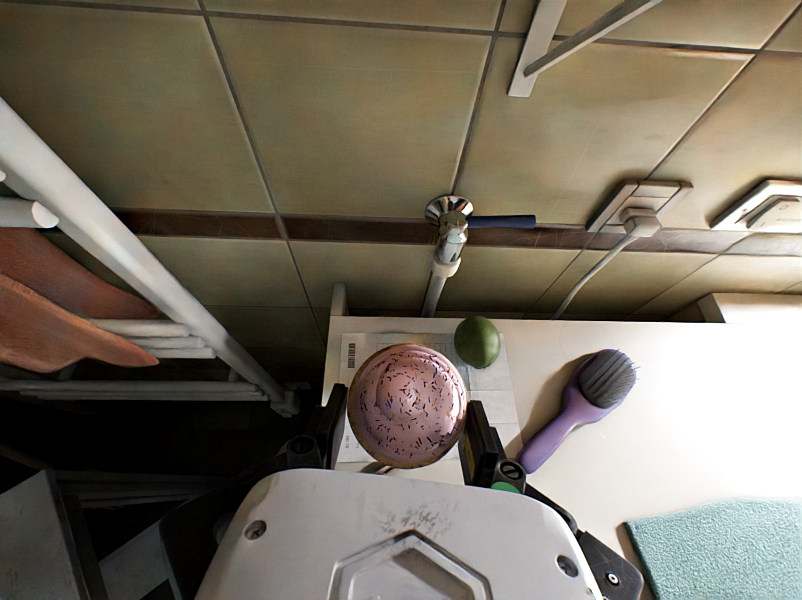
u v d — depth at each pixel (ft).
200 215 1.345
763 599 1.258
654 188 1.189
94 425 4.055
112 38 0.809
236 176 1.176
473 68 0.875
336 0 0.749
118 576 3.059
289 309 2.075
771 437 1.550
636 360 1.684
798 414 1.608
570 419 1.470
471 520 0.327
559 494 1.388
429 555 0.290
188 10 0.767
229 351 1.805
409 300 1.982
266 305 2.026
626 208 1.273
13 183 0.776
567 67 0.874
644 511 1.379
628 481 1.427
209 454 3.988
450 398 0.519
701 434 1.536
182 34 0.804
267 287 1.840
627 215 1.261
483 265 1.669
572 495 1.390
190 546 0.344
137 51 0.834
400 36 0.812
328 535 0.298
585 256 1.612
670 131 1.036
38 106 0.952
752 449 1.519
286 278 1.760
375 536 0.301
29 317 1.170
